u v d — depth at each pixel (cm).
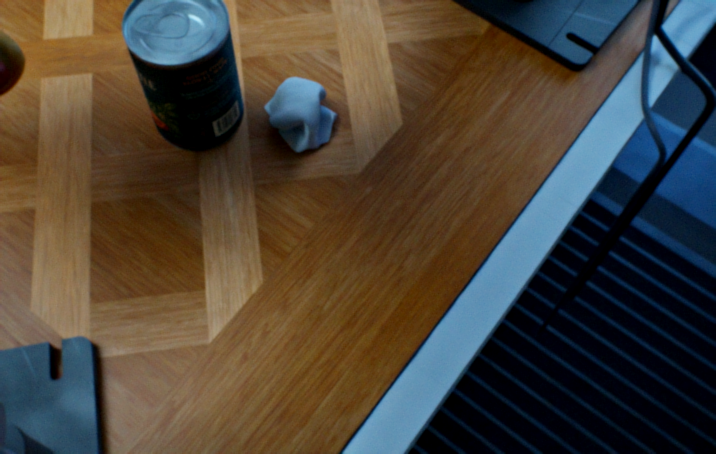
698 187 135.9
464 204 55.2
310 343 50.6
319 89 56.8
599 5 62.2
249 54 61.1
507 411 118.6
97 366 49.8
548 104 59.1
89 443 46.6
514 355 122.4
